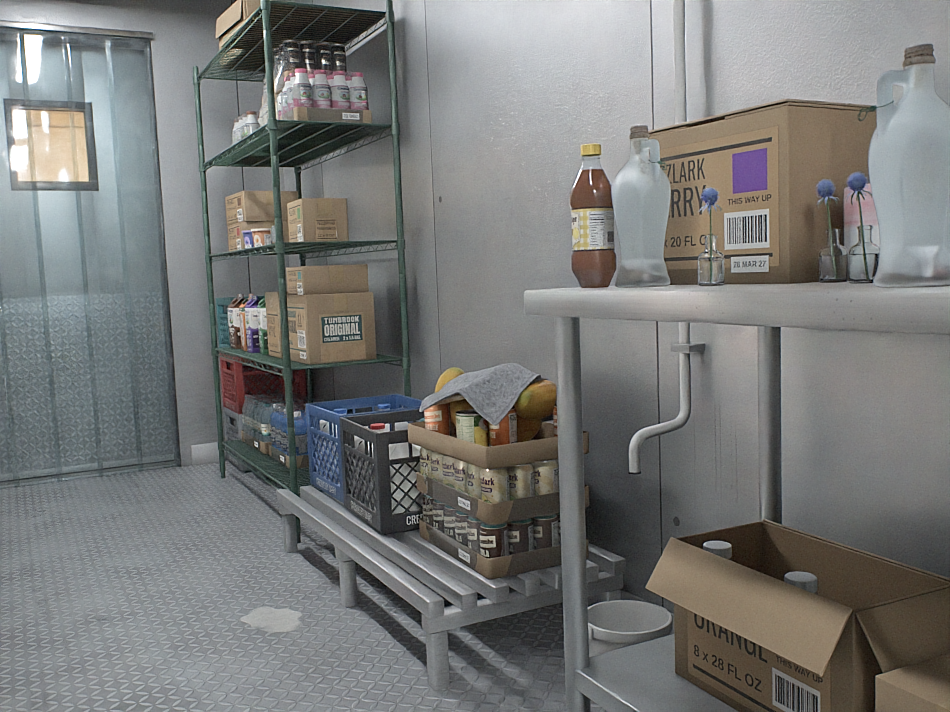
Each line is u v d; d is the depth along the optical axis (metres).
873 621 1.120
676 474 2.033
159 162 4.328
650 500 2.125
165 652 2.224
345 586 2.468
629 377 2.159
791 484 1.731
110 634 2.353
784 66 1.665
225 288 4.507
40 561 3.006
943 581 1.211
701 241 1.361
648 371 2.093
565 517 1.475
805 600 1.178
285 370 3.035
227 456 4.514
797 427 1.707
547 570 2.103
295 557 2.940
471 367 2.897
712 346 1.895
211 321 4.083
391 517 2.421
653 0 1.973
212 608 2.511
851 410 1.593
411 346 3.317
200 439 4.503
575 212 1.420
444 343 3.063
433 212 3.057
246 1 3.537
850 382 1.590
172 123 4.340
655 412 2.082
